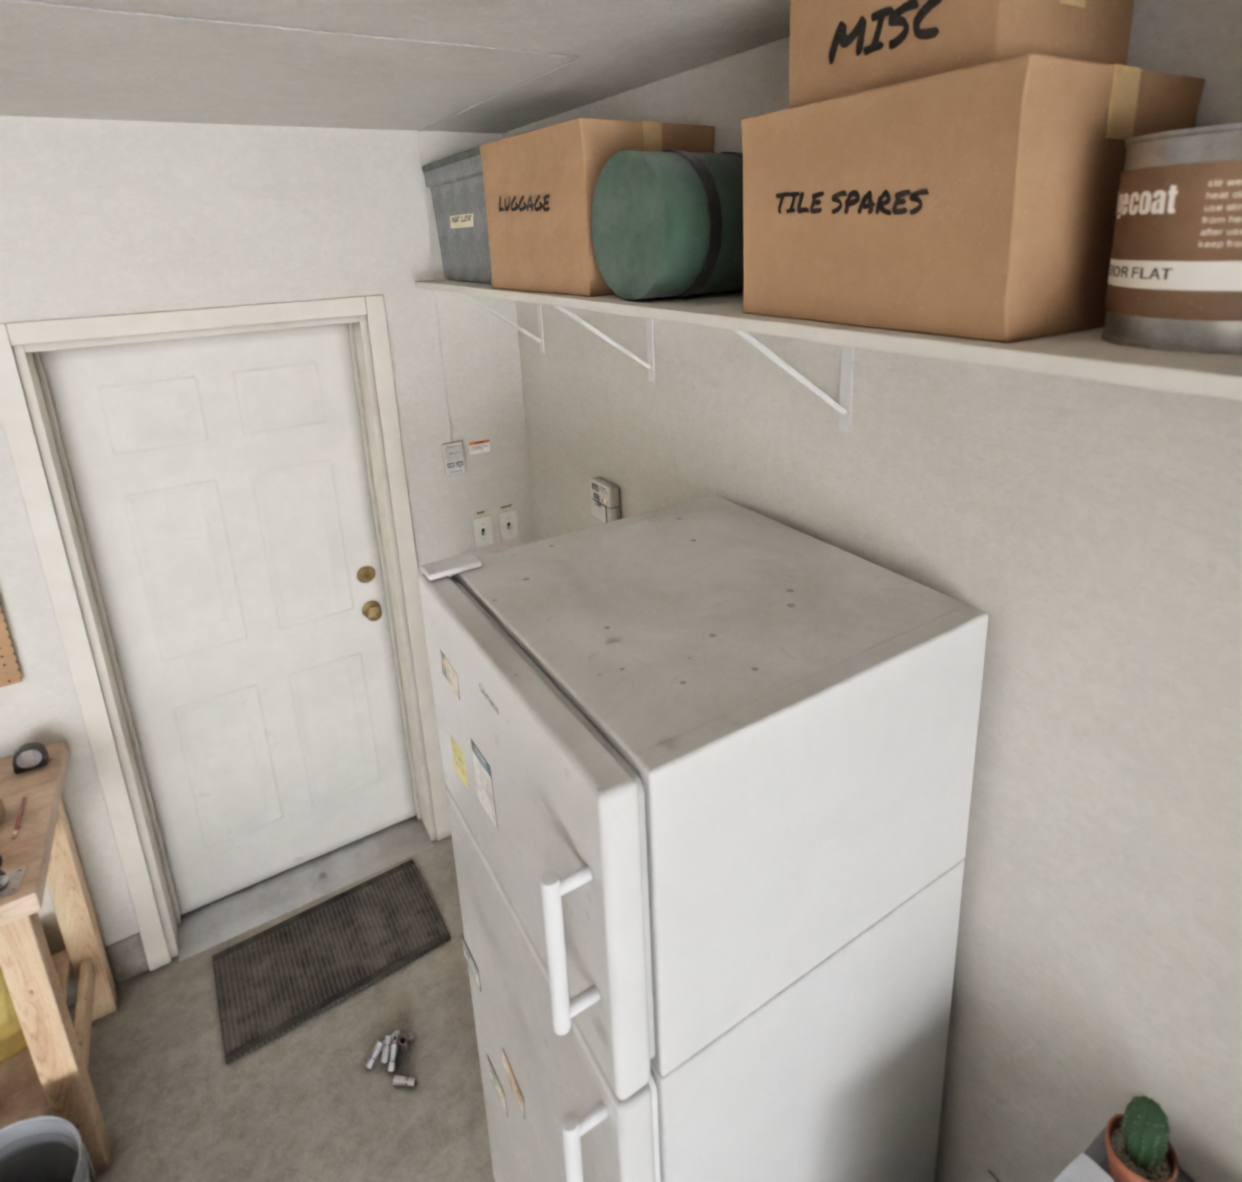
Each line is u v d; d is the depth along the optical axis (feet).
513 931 4.123
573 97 6.192
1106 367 2.102
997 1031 4.434
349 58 4.590
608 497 7.229
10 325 6.274
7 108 5.736
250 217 7.074
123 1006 7.625
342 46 4.306
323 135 7.255
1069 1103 4.090
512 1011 4.470
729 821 3.109
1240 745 3.073
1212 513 3.011
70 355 6.976
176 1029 7.378
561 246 5.038
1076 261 2.555
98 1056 7.160
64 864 7.057
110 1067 7.059
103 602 7.529
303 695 8.798
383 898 8.695
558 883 2.840
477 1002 5.343
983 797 4.225
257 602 8.312
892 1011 4.188
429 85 5.484
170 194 6.708
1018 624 3.848
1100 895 3.720
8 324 6.265
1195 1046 3.447
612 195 4.364
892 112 2.668
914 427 4.194
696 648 3.648
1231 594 3.005
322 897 8.785
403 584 8.585
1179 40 2.829
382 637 9.171
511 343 8.733
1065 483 3.508
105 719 7.256
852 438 4.606
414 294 8.030
